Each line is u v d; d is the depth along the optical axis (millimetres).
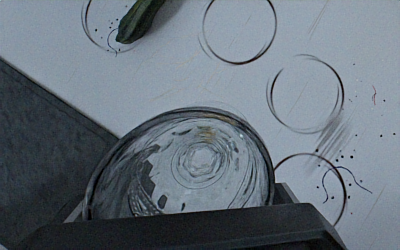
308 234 132
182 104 463
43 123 477
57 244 107
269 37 458
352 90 442
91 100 477
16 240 467
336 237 145
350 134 438
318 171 438
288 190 197
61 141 472
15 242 467
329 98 444
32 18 496
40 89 482
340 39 449
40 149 474
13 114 483
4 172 477
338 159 437
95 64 480
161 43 473
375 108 437
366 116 437
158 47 473
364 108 438
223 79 460
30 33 494
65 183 467
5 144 480
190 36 470
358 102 440
